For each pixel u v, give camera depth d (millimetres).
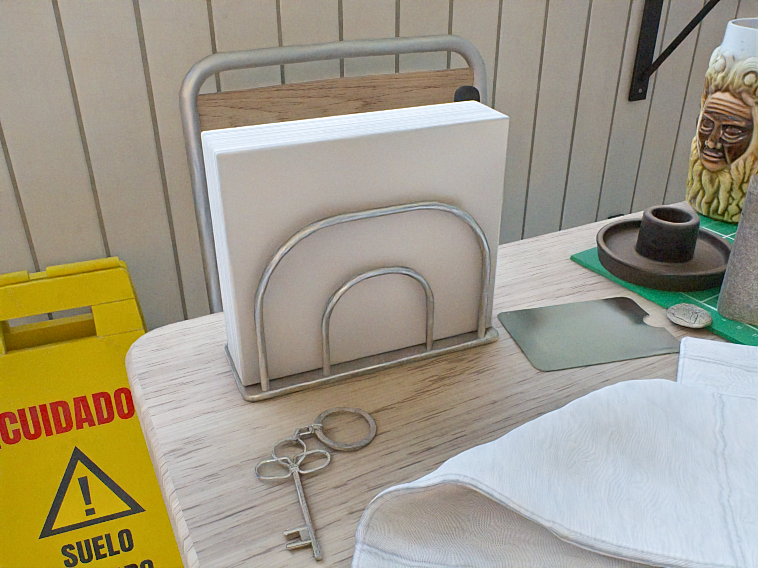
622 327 411
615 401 320
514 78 1242
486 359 385
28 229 981
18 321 1029
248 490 300
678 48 1390
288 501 294
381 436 330
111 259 829
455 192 353
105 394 855
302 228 329
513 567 259
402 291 368
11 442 829
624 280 455
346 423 338
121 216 1031
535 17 1206
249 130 327
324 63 1071
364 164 326
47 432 841
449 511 283
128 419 872
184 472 309
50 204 978
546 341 398
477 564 260
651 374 372
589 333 406
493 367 378
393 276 362
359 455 319
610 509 276
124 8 915
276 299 341
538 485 277
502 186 363
